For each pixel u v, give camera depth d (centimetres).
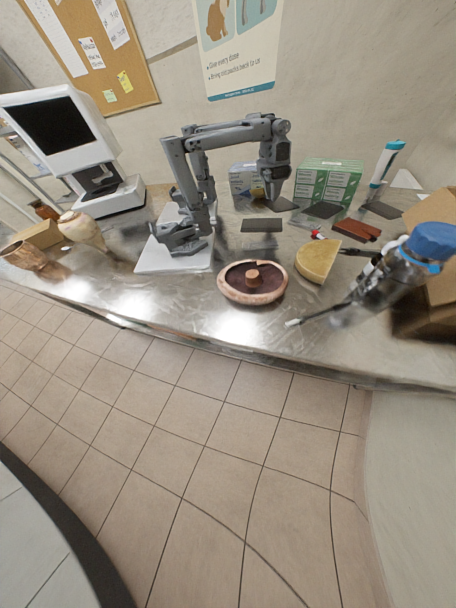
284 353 26.9
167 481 74.6
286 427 83.9
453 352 22.4
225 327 30.8
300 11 70.1
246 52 79.2
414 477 46.9
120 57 91.6
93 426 94.5
